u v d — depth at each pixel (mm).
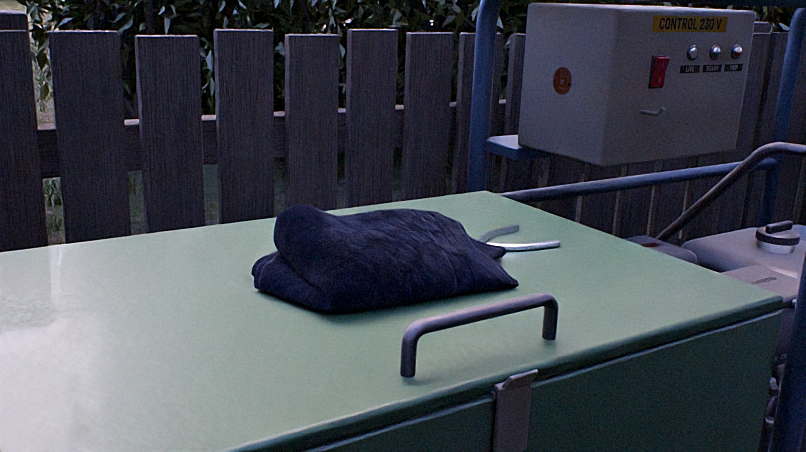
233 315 703
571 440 678
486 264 793
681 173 1620
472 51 1473
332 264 709
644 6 1250
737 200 2028
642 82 1137
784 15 4608
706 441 792
